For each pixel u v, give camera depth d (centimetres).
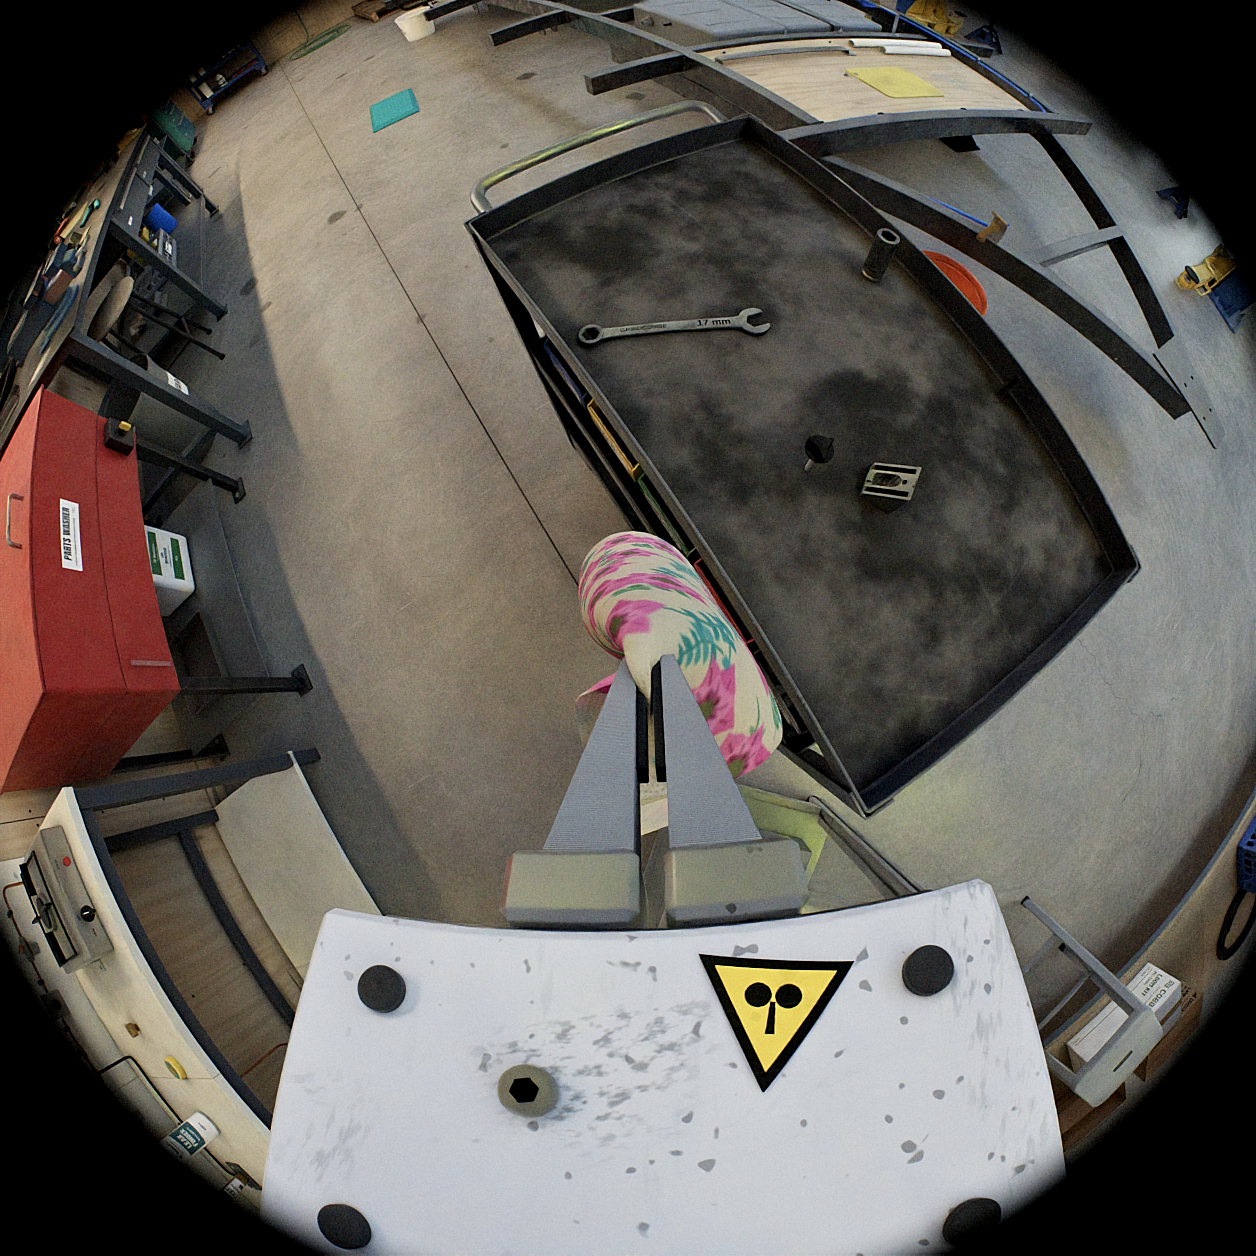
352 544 144.5
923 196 93.5
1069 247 88.9
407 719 138.3
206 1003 82.5
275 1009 103.1
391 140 166.6
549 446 141.6
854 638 48.7
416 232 155.6
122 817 93.0
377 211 159.7
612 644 18.0
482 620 138.8
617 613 15.1
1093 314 87.1
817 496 50.2
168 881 97.4
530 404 143.3
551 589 137.9
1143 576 122.0
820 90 97.3
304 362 153.8
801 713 47.4
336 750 139.5
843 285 52.1
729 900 6.3
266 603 146.0
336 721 140.2
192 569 132.1
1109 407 127.5
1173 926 88.1
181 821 110.9
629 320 53.7
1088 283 131.6
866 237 52.5
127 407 126.9
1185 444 122.5
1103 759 118.9
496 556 140.0
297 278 160.0
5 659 52.3
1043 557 47.4
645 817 24.6
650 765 13.2
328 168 169.2
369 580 142.9
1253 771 106.0
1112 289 130.3
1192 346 124.0
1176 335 83.5
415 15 168.5
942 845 122.7
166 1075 44.7
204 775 91.6
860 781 47.5
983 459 49.0
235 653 127.6
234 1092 45.5
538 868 7.0
